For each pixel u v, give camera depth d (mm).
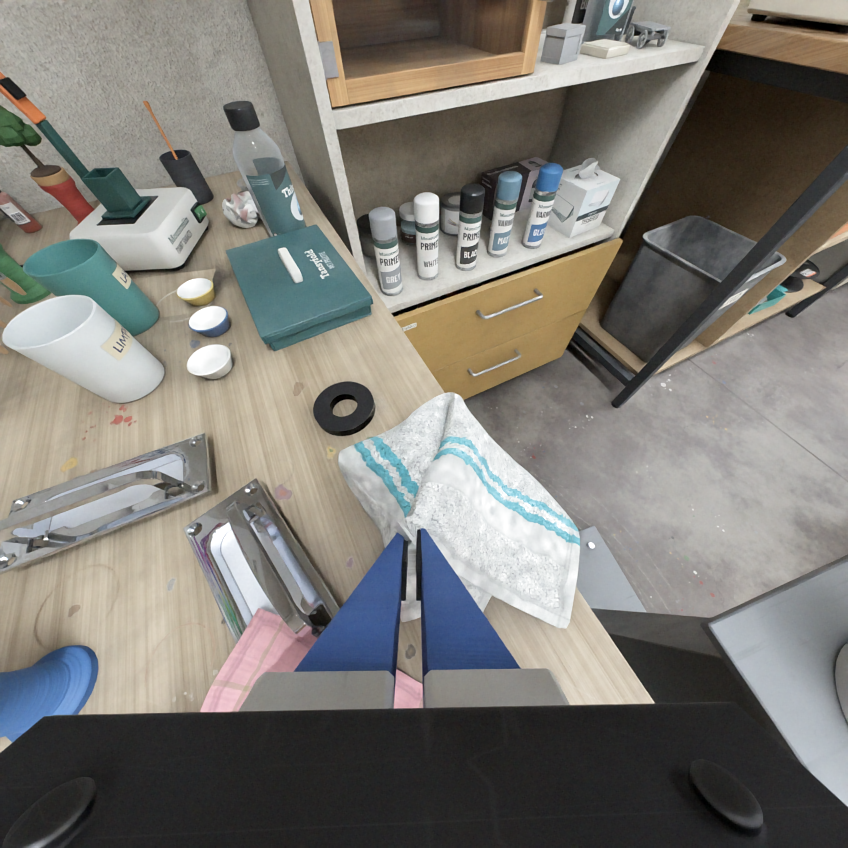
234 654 178
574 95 783
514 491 229
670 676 408
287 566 209
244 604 206
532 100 772
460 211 641
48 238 474
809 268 1268
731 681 319
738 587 866
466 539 180
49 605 213
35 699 168
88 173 371
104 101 495
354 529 236
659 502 996
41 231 486
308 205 514
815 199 563
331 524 238
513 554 210
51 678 177
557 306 939
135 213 394
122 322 336
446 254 782
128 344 279
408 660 193
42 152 505
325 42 349
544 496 236
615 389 1238
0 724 155
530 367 1186
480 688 58
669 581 877
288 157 651
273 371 322
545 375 1284
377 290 710
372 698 55
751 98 804
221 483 257
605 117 741
